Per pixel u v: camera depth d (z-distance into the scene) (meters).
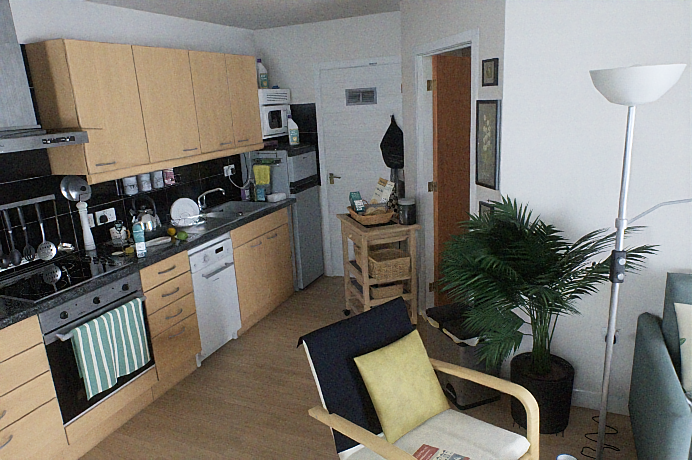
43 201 2.824
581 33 2.270
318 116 4.543
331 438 2.587
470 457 1.832
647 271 2.417
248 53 4.556
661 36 2.151
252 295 3.796
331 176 4.609
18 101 2.435
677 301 2.187
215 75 3.657
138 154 3.038
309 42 4.408
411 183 3.846
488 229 2.444
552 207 2.520
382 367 2.055
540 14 2.318
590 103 2.329
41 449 2.282
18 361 2.161
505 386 1.976
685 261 2.339
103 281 2.518
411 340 2.200
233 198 4.458
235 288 3.595
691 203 2.268
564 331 2.660
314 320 3.986
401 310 2.324
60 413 2.362
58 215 2.915
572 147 2.410
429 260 3.865
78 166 2.759
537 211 2.555
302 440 2.585
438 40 3.072
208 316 3.333
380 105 4.291
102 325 2.458
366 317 2.210
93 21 3.065
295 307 4.259
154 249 2.981
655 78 1.575
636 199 2.355
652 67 1.557
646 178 2.315
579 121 2.368
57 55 2.602
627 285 2.471
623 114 2.286
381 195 3.609
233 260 3.567
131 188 3.283
